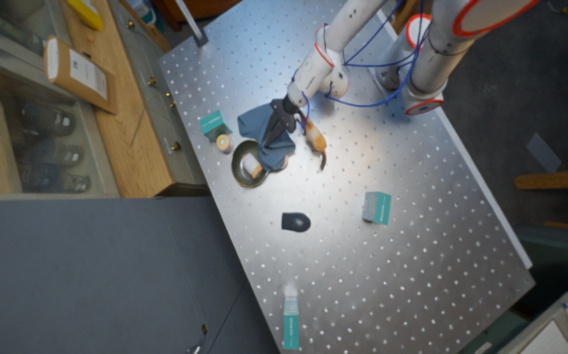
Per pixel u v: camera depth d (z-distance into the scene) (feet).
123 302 1.369
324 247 2.563
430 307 2.424
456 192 2.580
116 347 1.205
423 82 1.791
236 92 2.866
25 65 1.920
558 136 5.155
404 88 2.155
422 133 2.693
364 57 2.859
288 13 2.991
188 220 2.655
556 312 2.208
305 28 2.973
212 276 2.610
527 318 4.044
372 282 2.488
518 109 5.286
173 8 5.256
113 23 2.703
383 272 2.497
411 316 2.421
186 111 2.861
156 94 3.136
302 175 2.686
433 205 2.572
